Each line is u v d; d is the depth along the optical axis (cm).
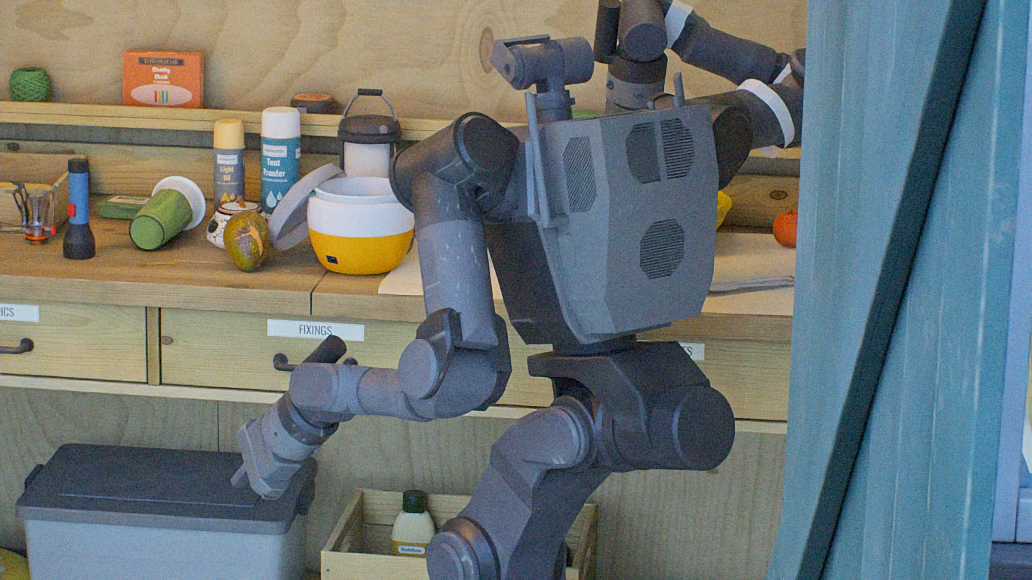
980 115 144.9
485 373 345.5
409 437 469.1
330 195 409.8
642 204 351.0
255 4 451.2
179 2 452.7
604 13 394.5
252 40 452.9
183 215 429.2
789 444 226.8
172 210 426.7
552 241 355.3
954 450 150.8
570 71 366.4
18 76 452.1
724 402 355.8
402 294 402.8
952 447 151.4
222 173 441.5
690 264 359.4
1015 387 229.0
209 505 435.4
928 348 160.0
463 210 347.4
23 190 432.7
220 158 441.0
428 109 452.3
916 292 164.6
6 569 452.1
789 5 440.5
